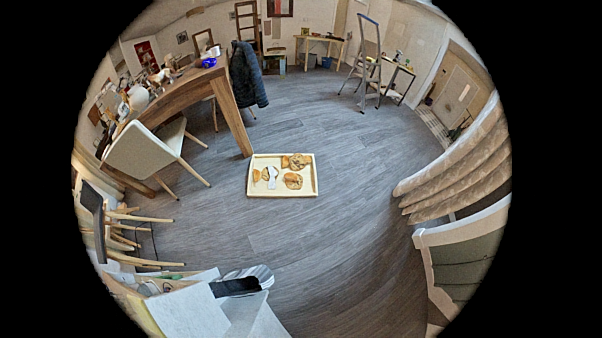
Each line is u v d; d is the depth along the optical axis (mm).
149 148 353
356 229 798
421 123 1555
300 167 981
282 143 1130
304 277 648
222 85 469
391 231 769
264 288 450
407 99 1748
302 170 994
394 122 1409
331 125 1261
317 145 1129
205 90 446
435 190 465
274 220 831
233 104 593
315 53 2086
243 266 667
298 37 1488
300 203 890
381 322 330
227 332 149
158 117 386
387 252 690
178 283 250
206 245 707
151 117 353
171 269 536
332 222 828
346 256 710
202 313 158
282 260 705
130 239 505
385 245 720
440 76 1237
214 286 458
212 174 975
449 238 323
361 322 388
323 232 796
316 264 692
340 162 1053
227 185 936
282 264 691
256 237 771
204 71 393
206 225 779
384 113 1486
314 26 1427
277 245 752
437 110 2057
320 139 1163
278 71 1931
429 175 505
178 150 551
